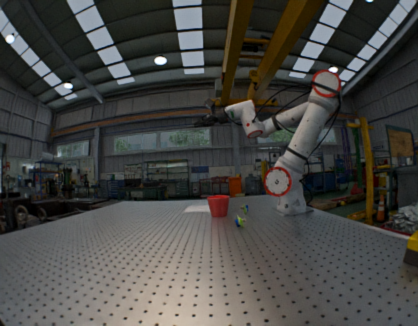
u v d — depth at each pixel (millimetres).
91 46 4691
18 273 107
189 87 8822
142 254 376
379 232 305
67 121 8194
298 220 595
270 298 202
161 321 155
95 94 7362
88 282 205
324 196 5060
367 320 85
